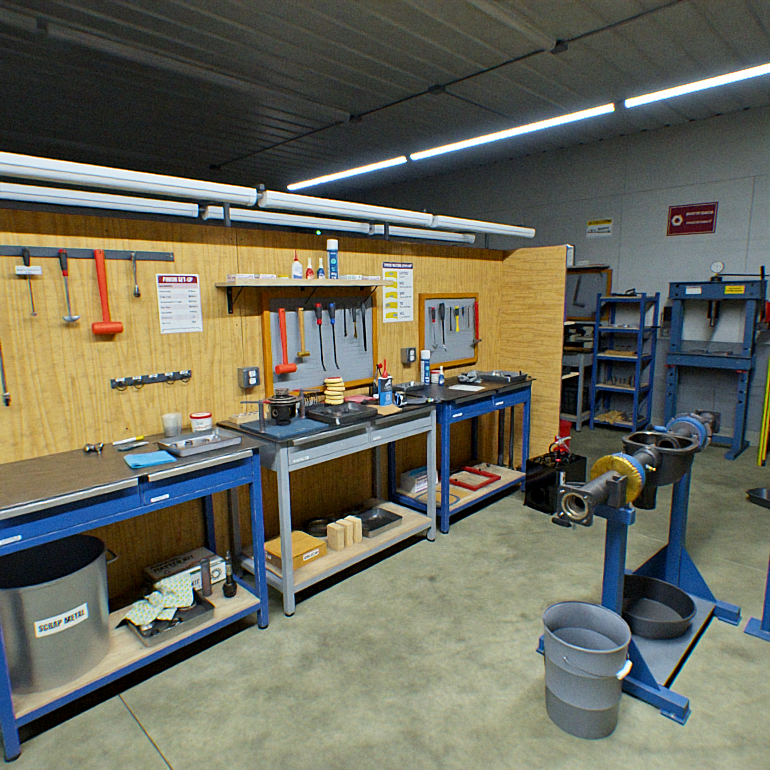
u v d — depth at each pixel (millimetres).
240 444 2373
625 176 5823
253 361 2921
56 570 2229
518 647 2361
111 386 2406
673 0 3086
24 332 2154
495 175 6930
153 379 2537
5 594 1819
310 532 3105
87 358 2329
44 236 2166
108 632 2136
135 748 1862
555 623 2060
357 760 1802
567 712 1882
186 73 3862
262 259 2890
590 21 3314
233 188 2401
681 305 5340
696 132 5301
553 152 6349
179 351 2619
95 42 3421
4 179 6329
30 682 1899
